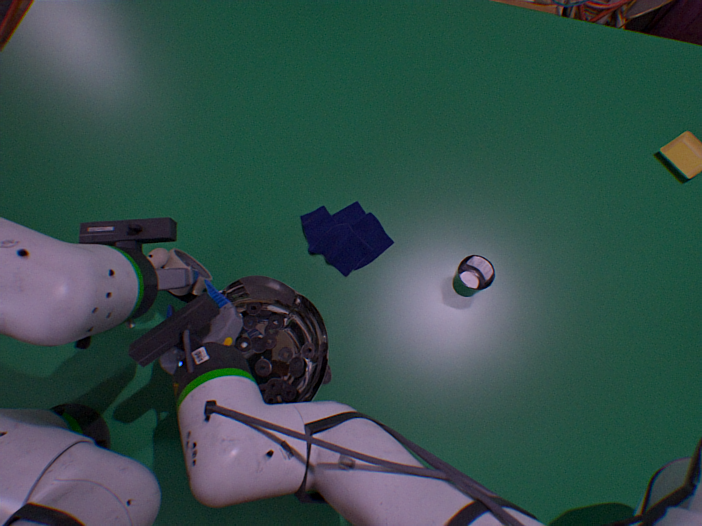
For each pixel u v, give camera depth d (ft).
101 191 3.155
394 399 2.743
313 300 2.929
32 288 1.383
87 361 2.793
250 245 3.042
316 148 3.281
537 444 2.673
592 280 2.992
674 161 3.261
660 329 2.895
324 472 1.698
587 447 2.671
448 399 2.746
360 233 3.063
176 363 2.180
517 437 2.683
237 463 1.606
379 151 3.279
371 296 2.941
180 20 3.634
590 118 3.387
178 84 3.441
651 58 3.567
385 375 2.786
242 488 1.624
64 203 3.123
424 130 3.339
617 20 5.550
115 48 3.540
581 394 2.764
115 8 3.664
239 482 1.611
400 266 3.008
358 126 3.343
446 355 2.828
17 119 3.328
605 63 3.547
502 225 3.108
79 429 2.458
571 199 3.176
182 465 2.616
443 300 2.938
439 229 3.094
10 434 1.958
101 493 1.814
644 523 1.407
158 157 3.243
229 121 3.344
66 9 3.654
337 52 3.553
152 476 2.076
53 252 1.463
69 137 3.286
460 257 3.032
